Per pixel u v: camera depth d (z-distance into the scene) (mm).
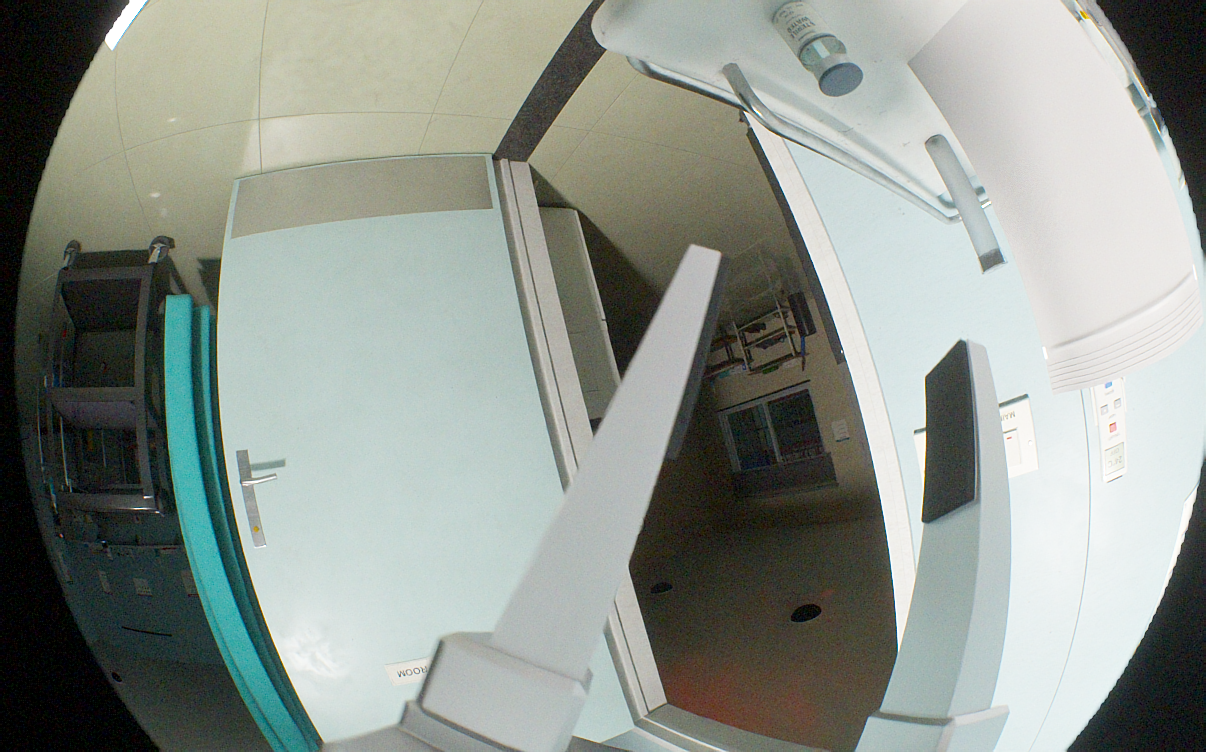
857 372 597
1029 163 143
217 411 1272
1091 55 62
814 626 2587
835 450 4935
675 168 2028
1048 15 78
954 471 61
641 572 5488
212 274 1531
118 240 905
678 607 3874
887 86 232
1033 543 361
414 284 1330
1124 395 248
